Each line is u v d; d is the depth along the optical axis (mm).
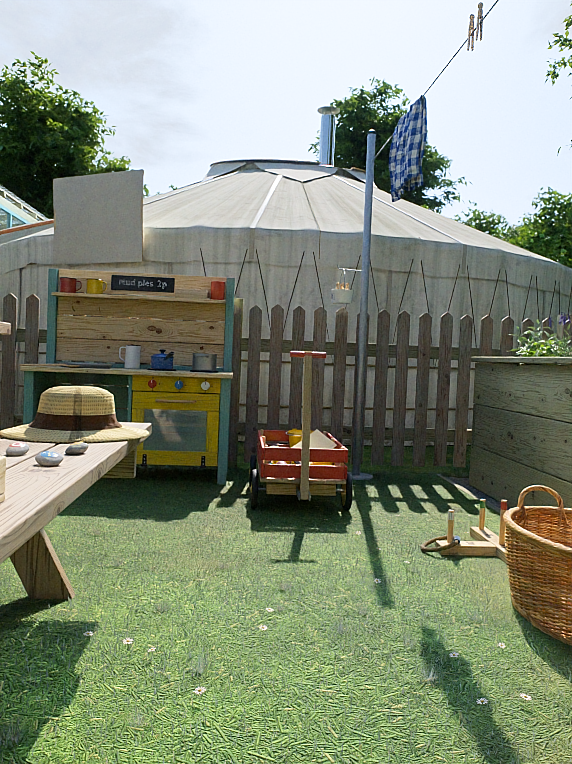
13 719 1088
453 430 3654
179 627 1470
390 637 1477
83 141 28433
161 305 3443
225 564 1928
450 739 1084
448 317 3606
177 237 4741
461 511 2780
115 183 4832
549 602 1516
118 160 27710
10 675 1236
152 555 2002
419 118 2492
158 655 1342
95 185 4911
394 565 2002
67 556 1959
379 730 1102
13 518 771
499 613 1648
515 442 2849
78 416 1482
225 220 4929
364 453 4417
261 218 4951
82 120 26077
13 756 979
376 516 2627
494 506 2898
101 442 1429
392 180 2819
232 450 3543
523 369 2797
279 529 2367
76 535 2184
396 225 5125
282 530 2355
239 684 1237
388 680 1277
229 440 3539
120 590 1698
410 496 3049
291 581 1821
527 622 1597
